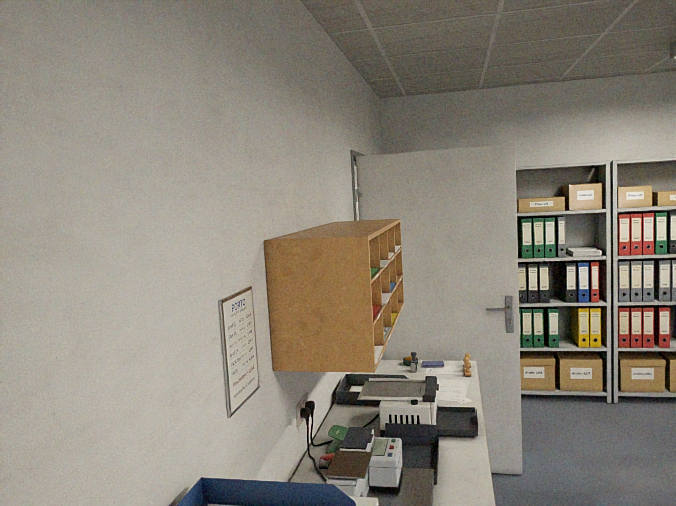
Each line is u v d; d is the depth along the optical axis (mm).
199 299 1329
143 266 1096
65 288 874
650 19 2904
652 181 4434
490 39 3124
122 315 1021
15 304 774
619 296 4292
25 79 806
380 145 4787
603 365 4515
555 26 2940
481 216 3254
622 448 3637
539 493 3165
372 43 3074
